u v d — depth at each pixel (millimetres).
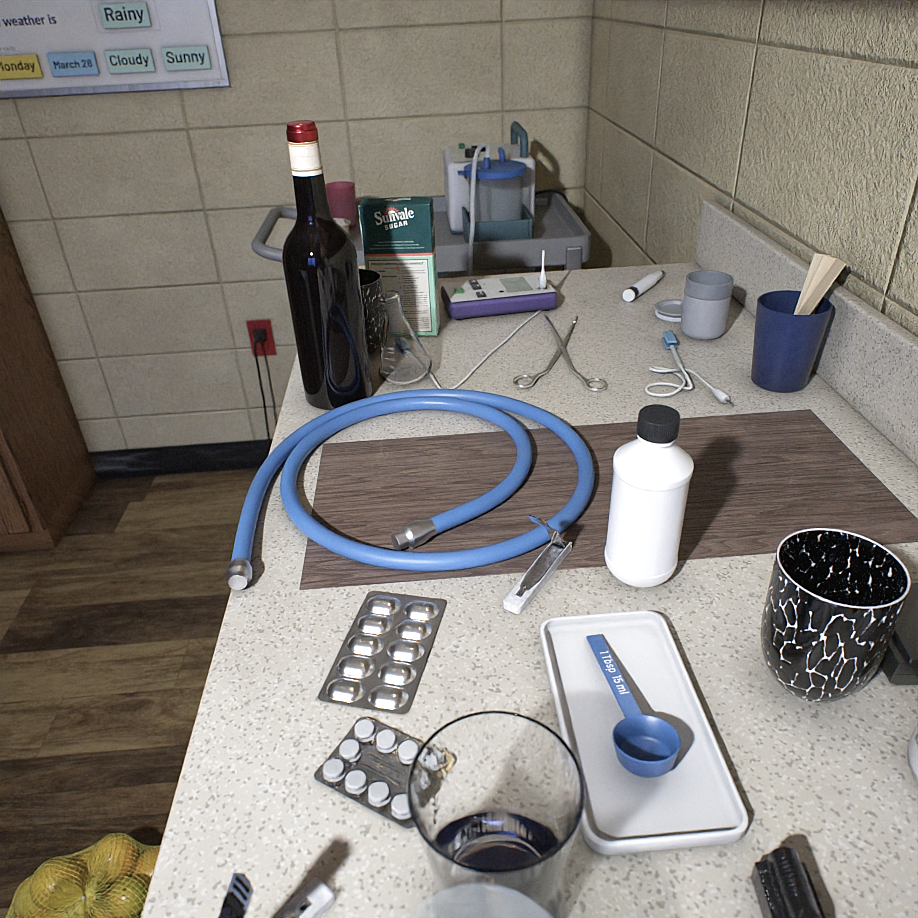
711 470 710
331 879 399
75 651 1793
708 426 778
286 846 415
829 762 445
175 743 1560
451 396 839
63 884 1183
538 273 1209
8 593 1980
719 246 1118
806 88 883
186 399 2314
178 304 2153
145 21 1764
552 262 1526
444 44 1851
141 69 1816
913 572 581
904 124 714
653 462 516
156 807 1438
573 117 1961
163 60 1817
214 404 2329
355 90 1892
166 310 2160
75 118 1882
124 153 1932
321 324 785
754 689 493
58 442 2194
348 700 497
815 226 885
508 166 1506
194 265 2097
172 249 2070
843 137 815
